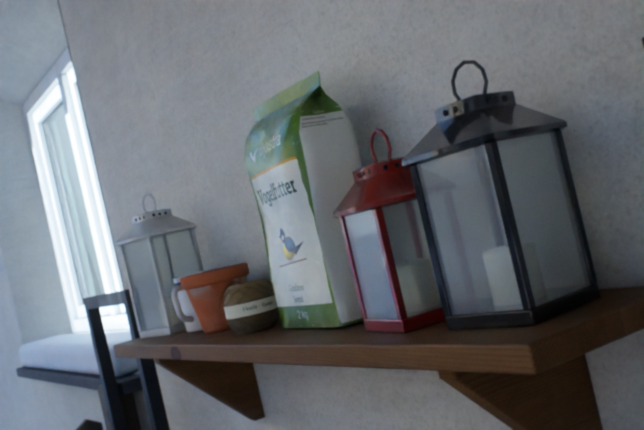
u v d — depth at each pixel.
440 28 0.894
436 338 0.709
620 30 0.705
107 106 1.865
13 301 3.247
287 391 1.367
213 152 1.437
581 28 0.739
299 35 1.134
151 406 1.714
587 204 0.770
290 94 1.004
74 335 2.905
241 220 1.394
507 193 0.662
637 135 0.710
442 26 0.890
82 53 1.945
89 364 2.251
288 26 1.154
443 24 0.888
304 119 0.938
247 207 1.366
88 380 2.273
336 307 0.934
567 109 0.769
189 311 1.338
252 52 1.254
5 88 3.125
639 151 0.712
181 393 1.804
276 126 0.982
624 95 0.714
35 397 3.227
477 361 0.639
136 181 1.795
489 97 0.705
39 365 2.838
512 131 0.673
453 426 1.005
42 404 3.135
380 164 0.811
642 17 0.685
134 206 1.836
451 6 0.873
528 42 0.793
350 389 1.195
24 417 3.518
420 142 0.734
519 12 0.796
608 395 0.791
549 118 0.716
